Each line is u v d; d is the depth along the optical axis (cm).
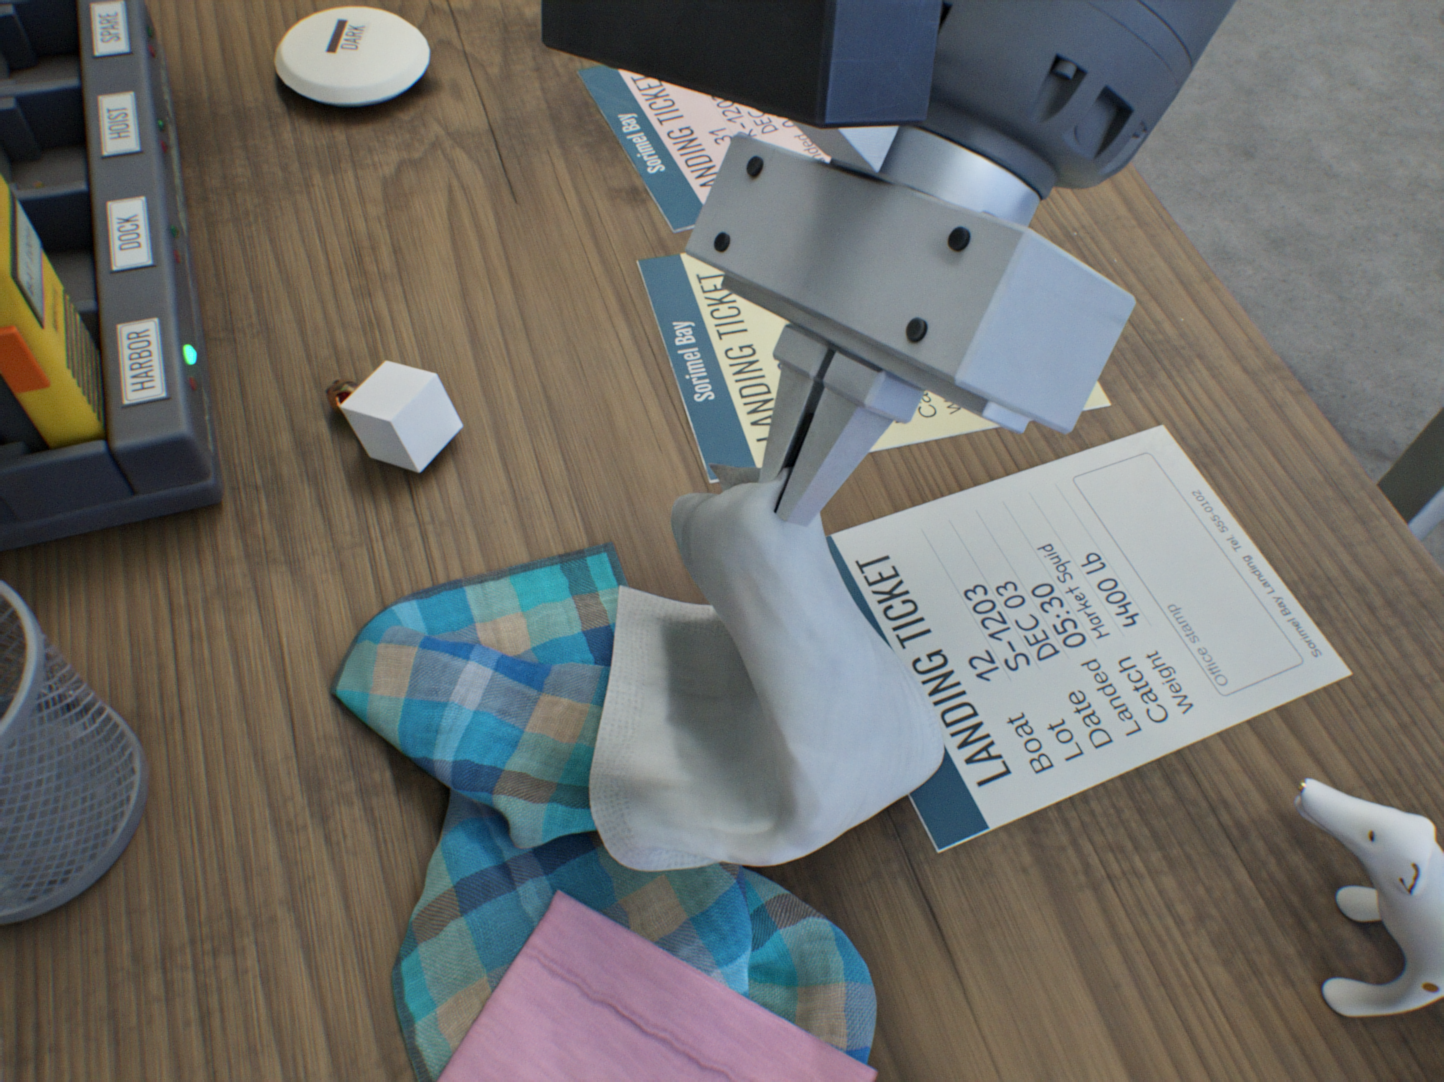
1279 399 58.2
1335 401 179.5
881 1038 40.1
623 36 28.6
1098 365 31.9
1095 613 50.2
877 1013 40.5
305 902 40.9
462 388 54.2
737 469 39.1
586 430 53.4
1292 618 50.9
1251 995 41.9
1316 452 56.5
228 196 59.8
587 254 59.7
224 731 44.1
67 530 47.1
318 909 40.8
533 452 52.5
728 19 25.1
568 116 65.6
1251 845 45.1
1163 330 60.2
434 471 51.5
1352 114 221.0
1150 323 60.4
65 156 57.5
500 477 51.6
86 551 47.8
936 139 31.2
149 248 50.2
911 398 33.9
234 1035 38.4
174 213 53.9
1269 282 193.1
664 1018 38.1
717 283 59.2
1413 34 238.1
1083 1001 41.3
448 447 52.3
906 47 23.9
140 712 44.2
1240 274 193.6
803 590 36.4
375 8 69.5
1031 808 45.0
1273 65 227.7
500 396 54.1
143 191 52.2
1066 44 29.0
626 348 56.4
